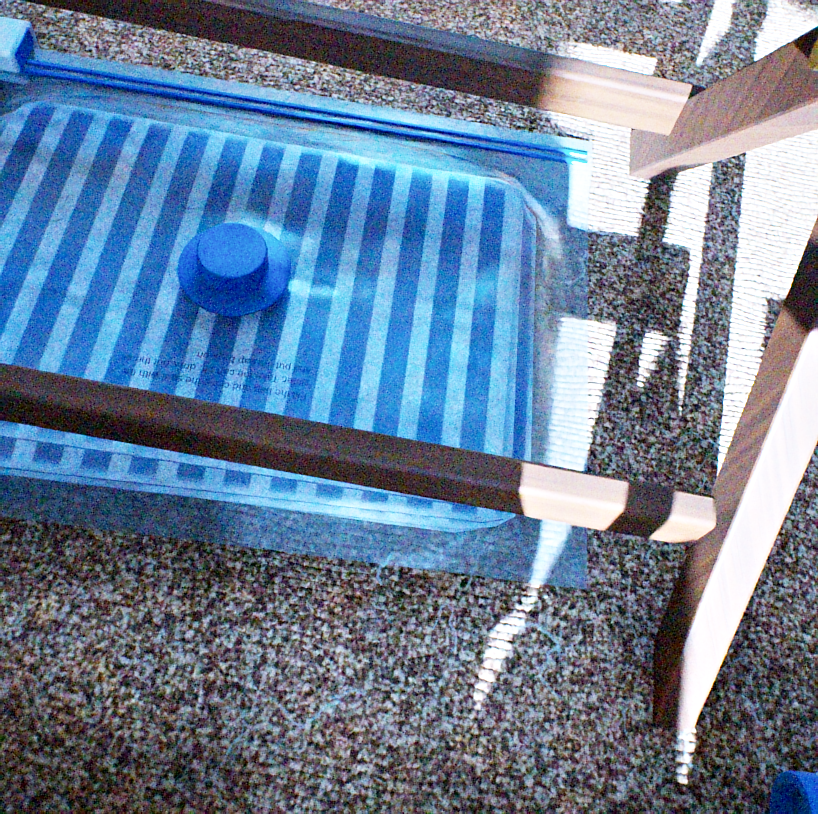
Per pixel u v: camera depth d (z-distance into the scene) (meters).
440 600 0.420
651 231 0.553
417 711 0.394
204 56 0.572
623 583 0.437
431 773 0.382
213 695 0.385
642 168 0.537
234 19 0.458
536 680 0.408
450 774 0.383
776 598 0.445
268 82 0.569
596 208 0.556
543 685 0.407
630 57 0.631
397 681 0.399
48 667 0.382
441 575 0.426
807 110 0.310
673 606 0.406
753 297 0.538
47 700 0.375
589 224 0.548
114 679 0.383
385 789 0.377
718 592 0.371
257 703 0.386
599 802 0.386
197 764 0.371
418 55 0.462
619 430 0.479
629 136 0.592
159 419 0.333
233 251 0.429
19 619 0.389
